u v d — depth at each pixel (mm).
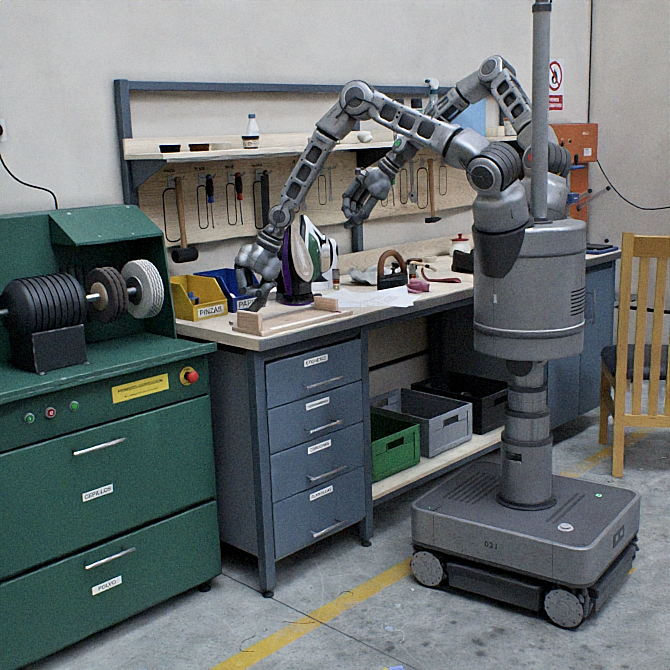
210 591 3049
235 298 3173
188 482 2882
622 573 2949
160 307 2882
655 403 3824
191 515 2909
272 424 2890
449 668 2565
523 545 2755
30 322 2554
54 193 2970
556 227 2663
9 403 2422
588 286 4286
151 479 2775
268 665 2611
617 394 3843
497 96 3135
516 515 2895
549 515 2886
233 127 3473
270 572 2975
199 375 2881
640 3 5066
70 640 2637
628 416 3857
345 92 2746
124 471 2698
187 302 3063
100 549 2672
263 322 2937
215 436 3093
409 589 3015
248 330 2836
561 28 5067
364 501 3277
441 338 4516
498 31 4639
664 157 5130
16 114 2842
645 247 3608
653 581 3010
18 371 2633
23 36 2826
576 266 2720
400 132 2699
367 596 2979
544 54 2666
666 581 3007
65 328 2643
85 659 2674
